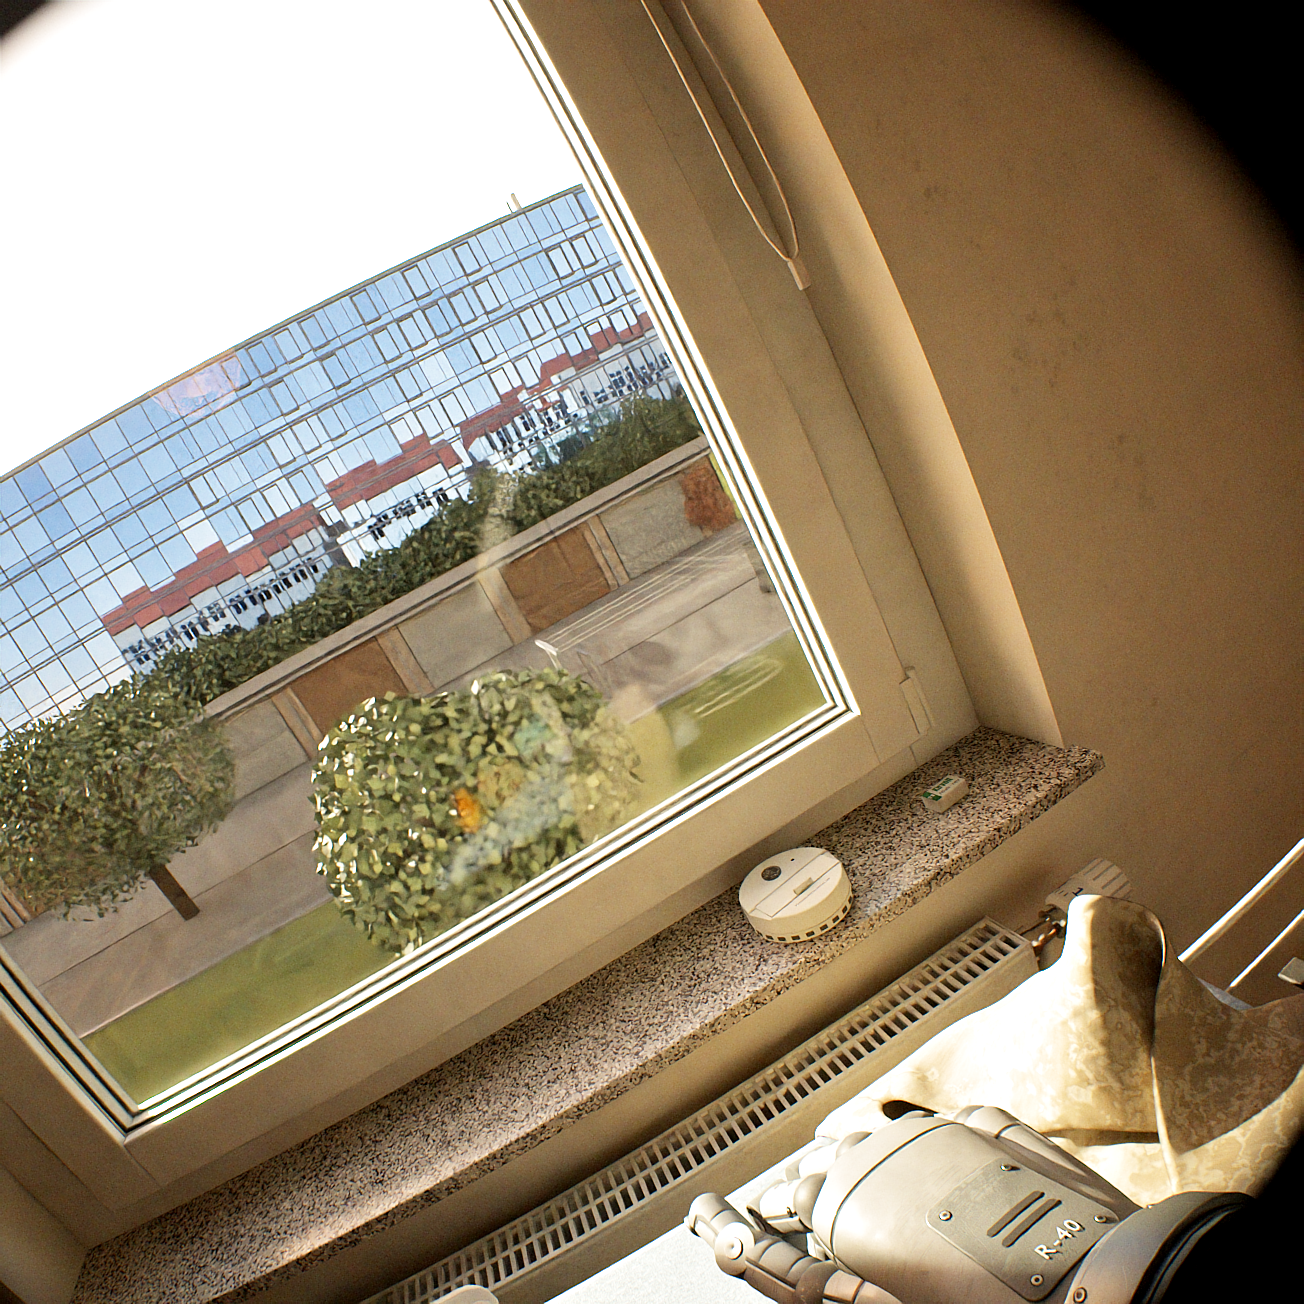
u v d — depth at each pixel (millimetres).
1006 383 697
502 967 797
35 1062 703
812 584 805
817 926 715
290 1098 768
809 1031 765
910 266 656
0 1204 691
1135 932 411
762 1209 242
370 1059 781
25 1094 705
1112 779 806
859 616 823
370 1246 696
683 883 828
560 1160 725
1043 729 800
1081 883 715
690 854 824
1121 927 411
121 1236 766
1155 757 817
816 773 843
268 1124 768
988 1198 179
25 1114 708
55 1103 713
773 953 730
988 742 867
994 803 764
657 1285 436
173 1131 746
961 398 688
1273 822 894
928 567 843
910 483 794
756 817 835
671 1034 697
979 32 634
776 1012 751
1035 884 803
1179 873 860
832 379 794
